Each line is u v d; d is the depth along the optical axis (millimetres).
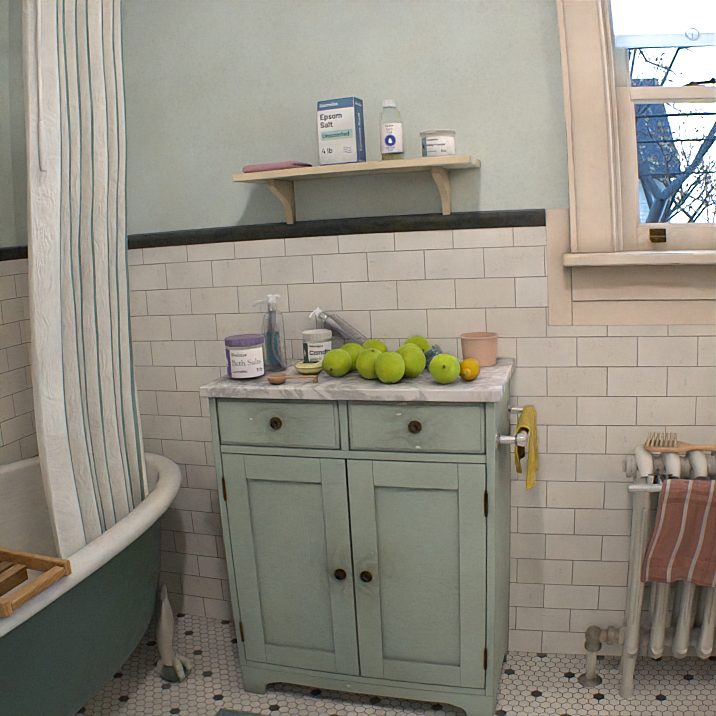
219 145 1987
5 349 2193
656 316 1715
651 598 1750
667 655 1845
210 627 2206
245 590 1789
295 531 1724
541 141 1737
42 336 1369
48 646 1324
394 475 1616
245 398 1694
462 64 1759
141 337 2152
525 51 1708
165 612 1829
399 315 1908
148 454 2067
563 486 1857
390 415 1592
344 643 1733
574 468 1840
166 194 2061
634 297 1719
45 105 1321
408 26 1780
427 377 1667
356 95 1851
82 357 1499
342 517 1672
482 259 1820
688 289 1676
